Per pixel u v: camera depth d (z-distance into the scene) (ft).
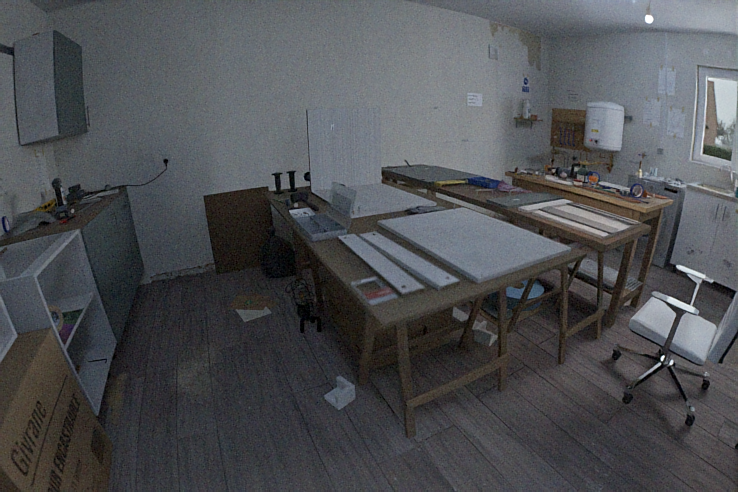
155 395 5.045
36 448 2.078
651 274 8.759
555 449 3.982
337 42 9.368
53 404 2.708
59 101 5.235
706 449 3.149
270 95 9.092
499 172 13.870
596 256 10.249
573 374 5.366
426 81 11.068
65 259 4.630
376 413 4.949
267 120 9.298
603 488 3.218
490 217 5.639
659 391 4.543
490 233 4.877
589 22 9.533
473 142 12.767
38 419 2.308
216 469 3.860
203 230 9.461
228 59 8.235
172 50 7.478
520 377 5.476
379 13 9.565
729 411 3.586
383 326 2.948
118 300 6.076
